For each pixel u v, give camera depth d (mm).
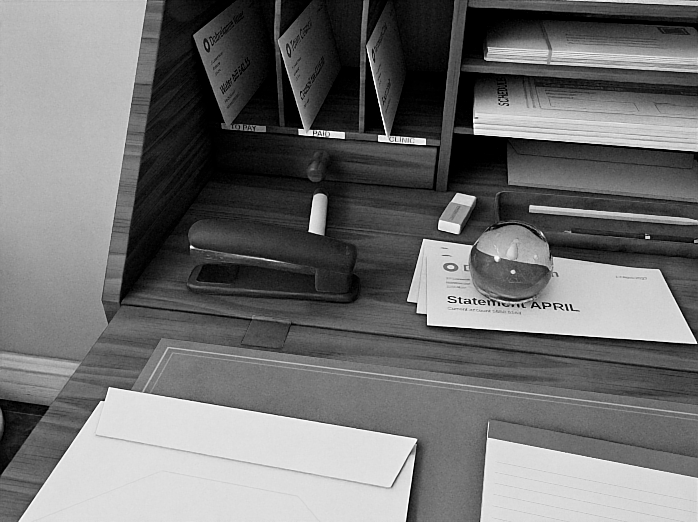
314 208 640
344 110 722
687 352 496
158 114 574
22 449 417
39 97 981
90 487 389
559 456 408
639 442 425
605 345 502
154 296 546
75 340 1292
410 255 599
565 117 618
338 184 709
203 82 671
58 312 1253
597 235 599
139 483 392
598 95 665
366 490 389
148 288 555
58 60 940
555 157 758
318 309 534
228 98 690
